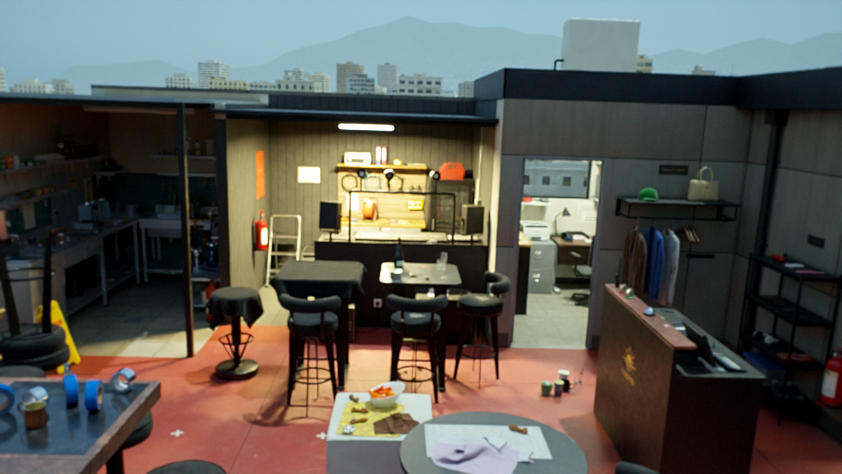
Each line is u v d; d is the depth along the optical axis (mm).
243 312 5704
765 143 6288
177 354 6463
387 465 3241
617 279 5183
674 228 6739
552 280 9001
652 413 4234
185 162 6020
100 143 8840
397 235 7649
